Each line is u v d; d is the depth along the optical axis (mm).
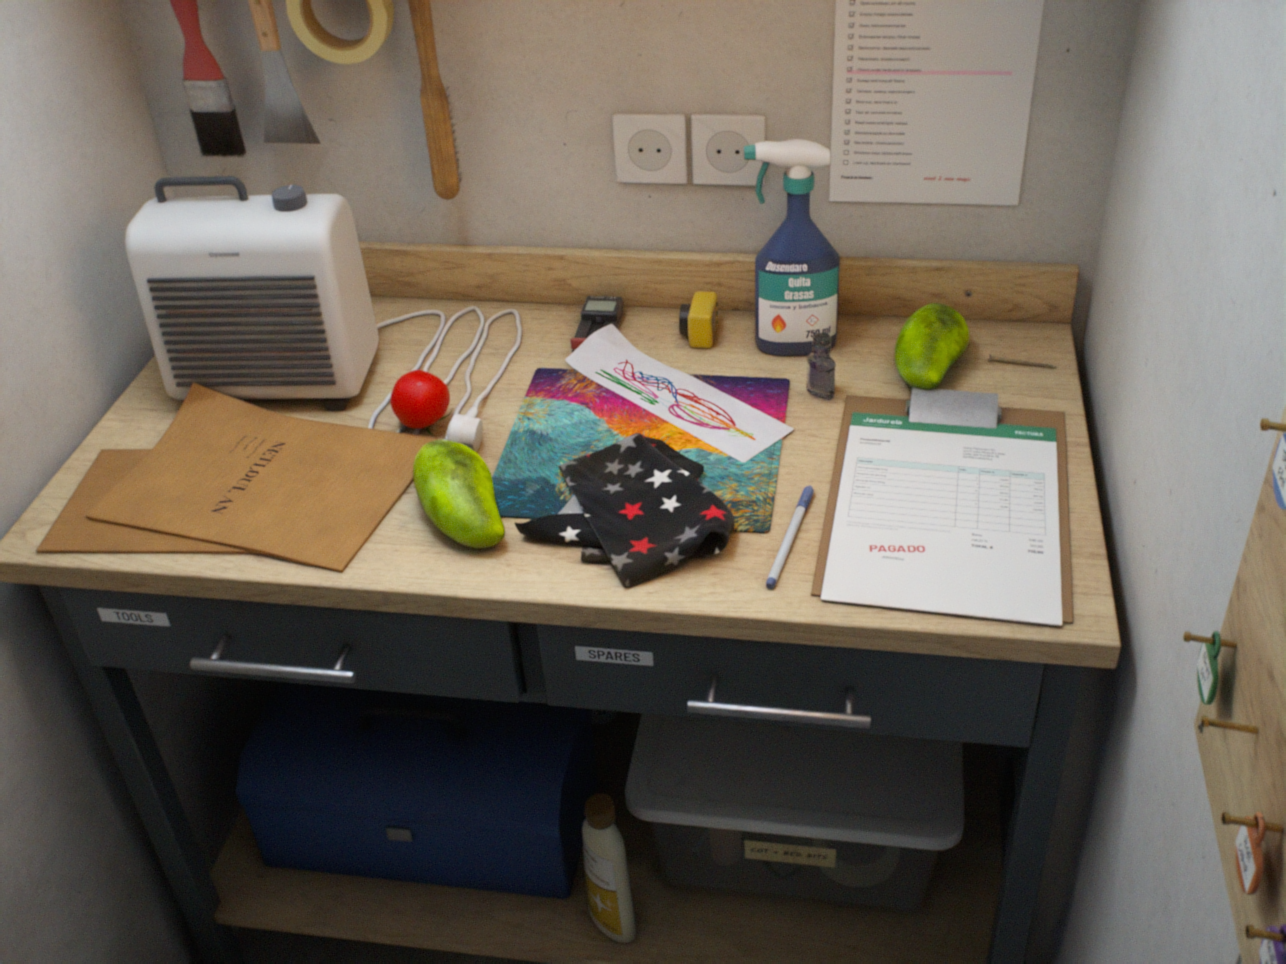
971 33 1404
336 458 1424
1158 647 1108
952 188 1511
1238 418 908
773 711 1238
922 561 1250
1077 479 1341
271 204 1427
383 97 1561
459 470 1314
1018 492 1322
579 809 1764
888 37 1420
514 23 1481
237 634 1357
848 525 1296
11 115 1368
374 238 1680
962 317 1509
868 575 1238
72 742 1539
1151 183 1251
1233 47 981
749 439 1417
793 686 1272
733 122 1500
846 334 1578
